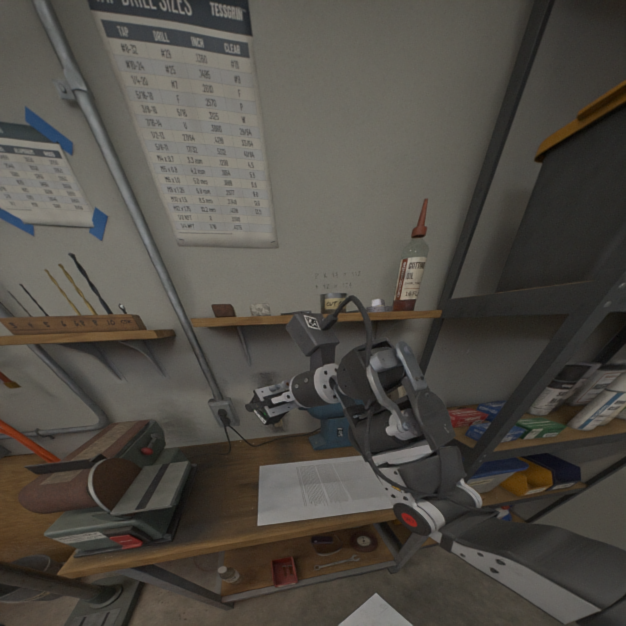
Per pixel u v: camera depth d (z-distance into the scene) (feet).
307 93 1.201
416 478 0.702
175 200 1.377
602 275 1.087
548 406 2.583
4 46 0.980
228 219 1.474
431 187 1.552
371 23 1.097
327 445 2.564
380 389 0.619
